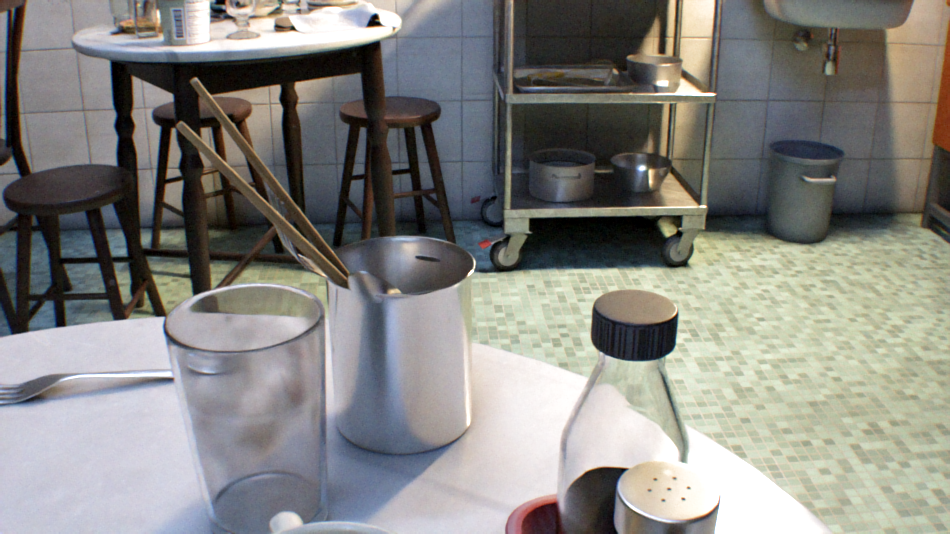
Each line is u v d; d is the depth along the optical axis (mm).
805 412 1962
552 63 2892
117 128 2224
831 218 3117
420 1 2790
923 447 1825
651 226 3027
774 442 1857
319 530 341
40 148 2864
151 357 620
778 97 2986
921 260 2770
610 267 2706
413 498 482
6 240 2885
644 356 359
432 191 2644
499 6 2759
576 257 2776
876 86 2994
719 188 3092
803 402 2001
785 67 2949
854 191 3132
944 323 2360
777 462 1790
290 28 1985
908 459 1787
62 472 493
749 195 3109
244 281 2597
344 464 510
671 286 2582
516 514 439
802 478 1739
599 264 2727
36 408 555
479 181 3021
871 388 2052
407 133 2755
